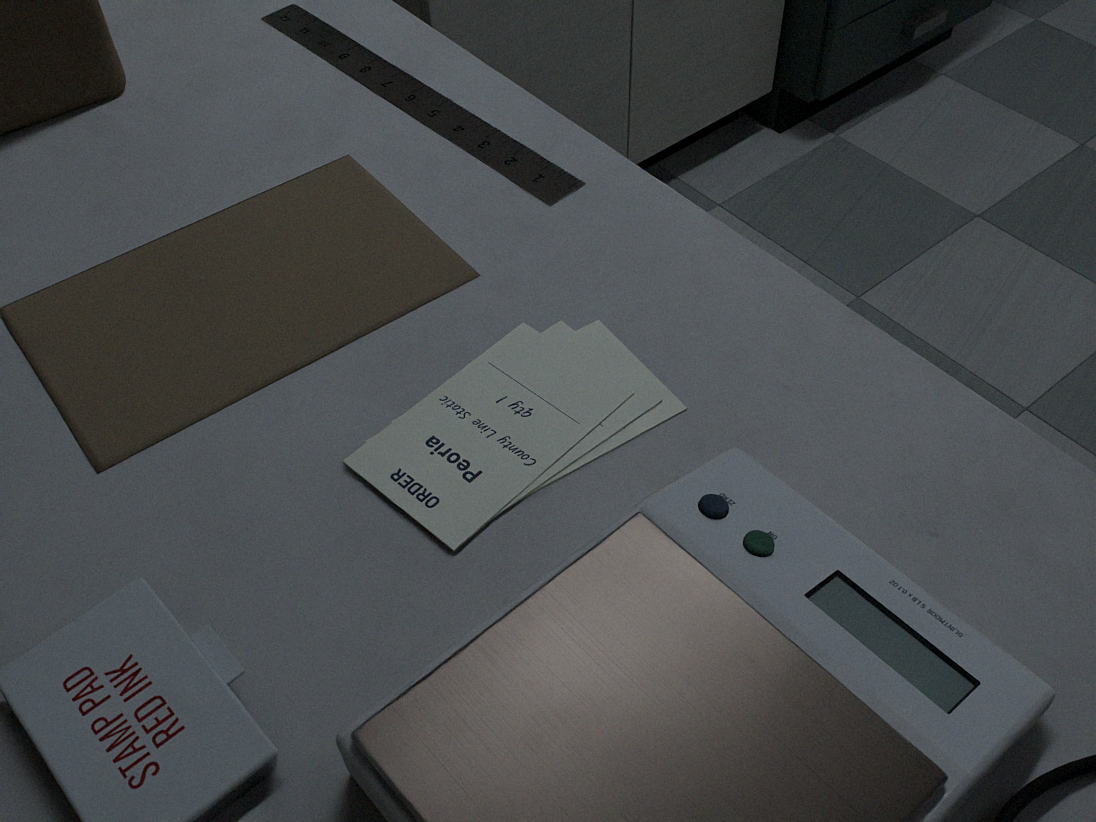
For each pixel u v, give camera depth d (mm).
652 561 442
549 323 591
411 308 601
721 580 436
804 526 471
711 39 1715
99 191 681
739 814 373
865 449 528
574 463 526
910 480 514
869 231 1795
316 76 760
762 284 607
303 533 505
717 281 609
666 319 591
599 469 524
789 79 1892
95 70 729
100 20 712
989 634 460
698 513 468
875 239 1781
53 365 581
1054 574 478
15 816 421
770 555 455
